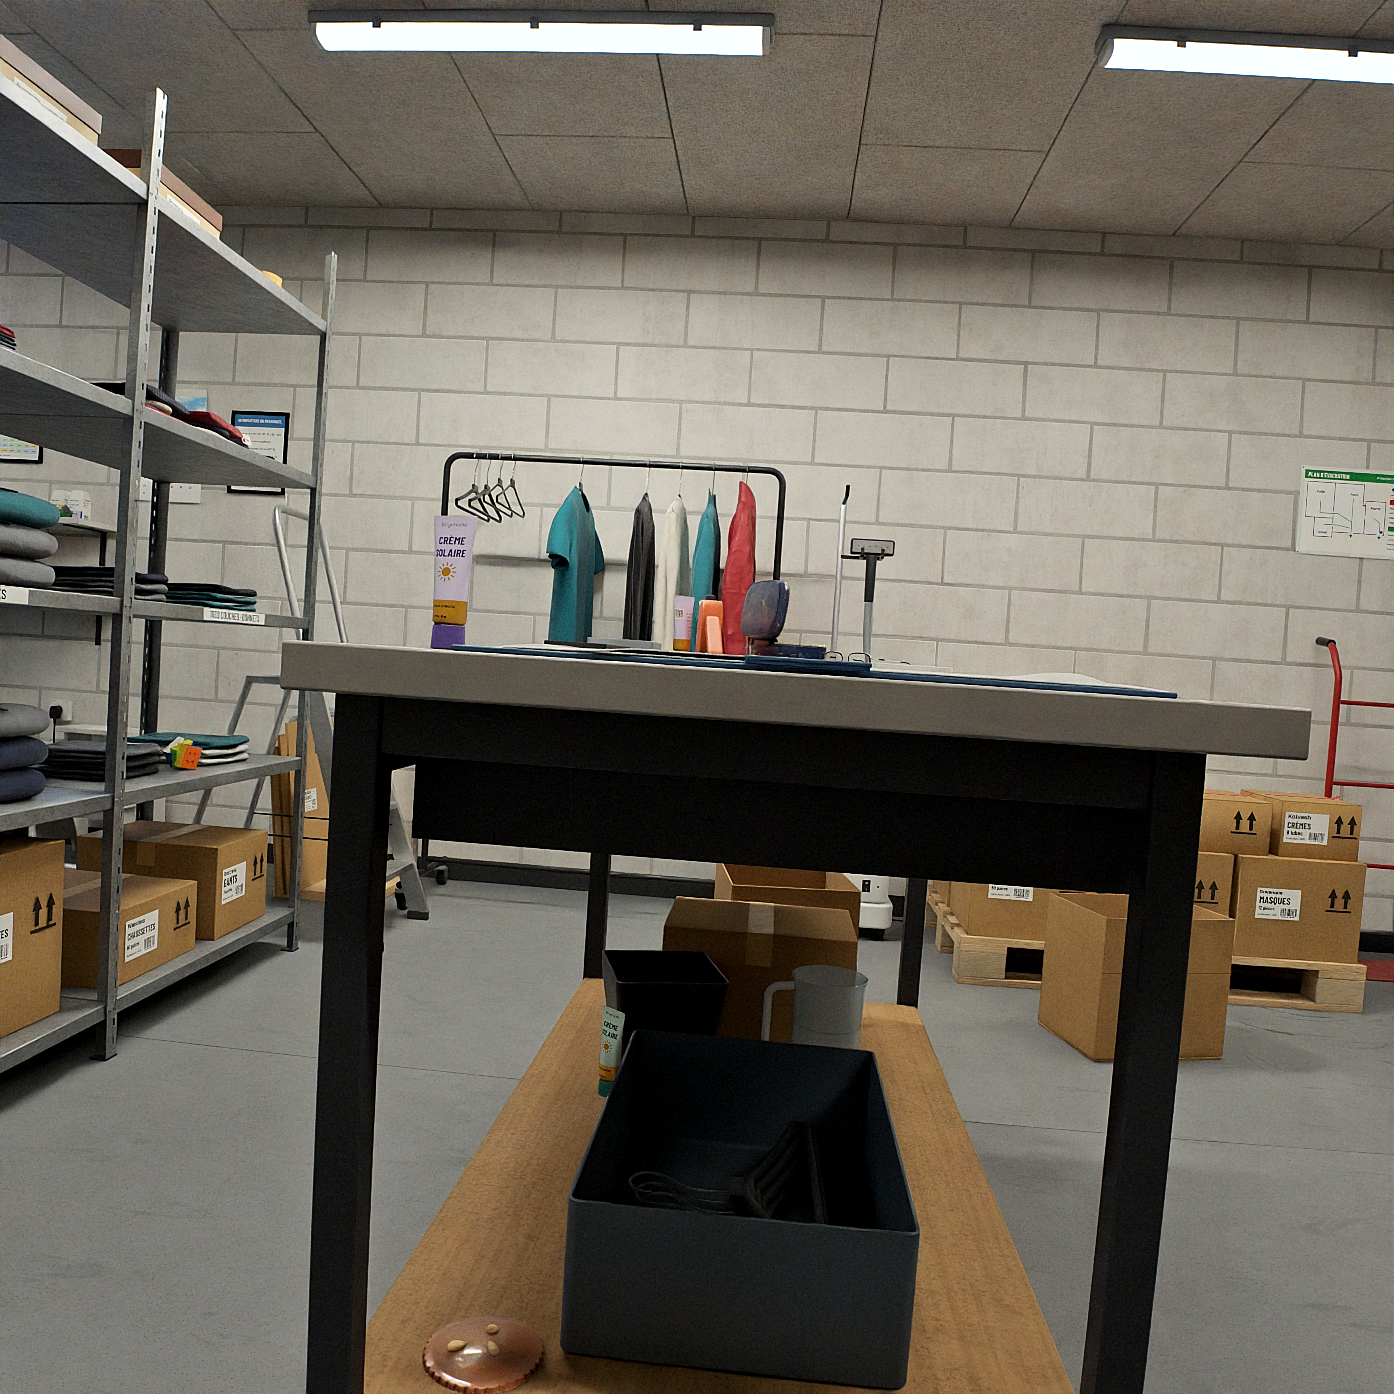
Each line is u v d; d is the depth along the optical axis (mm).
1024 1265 1647
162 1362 1283
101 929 2195
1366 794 3903
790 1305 1010
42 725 2028
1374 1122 2287
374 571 4177
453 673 844
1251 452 3901
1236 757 3936
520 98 3243
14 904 1969
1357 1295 1596
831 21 2745
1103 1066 2559
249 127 3518
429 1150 1908
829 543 4033
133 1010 2493
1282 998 3153
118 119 3496
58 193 2107
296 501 4194
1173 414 3919
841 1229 1004
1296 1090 2461
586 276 4077
